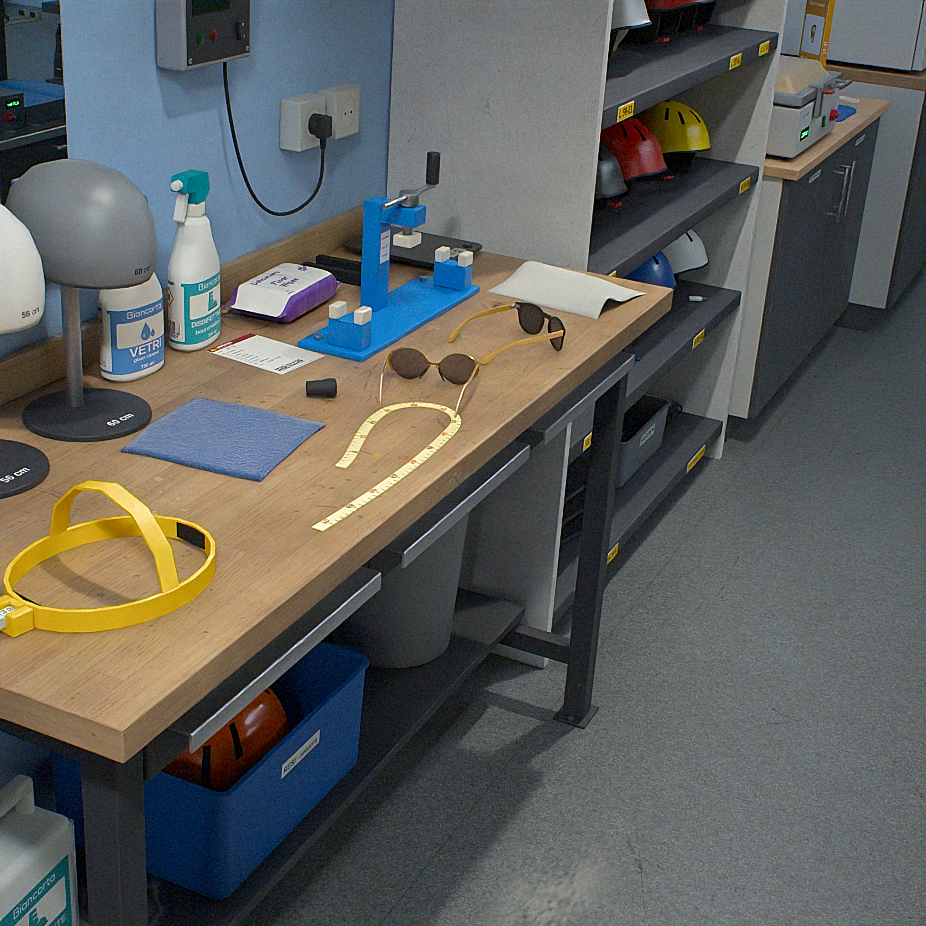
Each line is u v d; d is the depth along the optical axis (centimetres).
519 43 274.3
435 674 279.8
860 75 507.2
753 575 365.6
